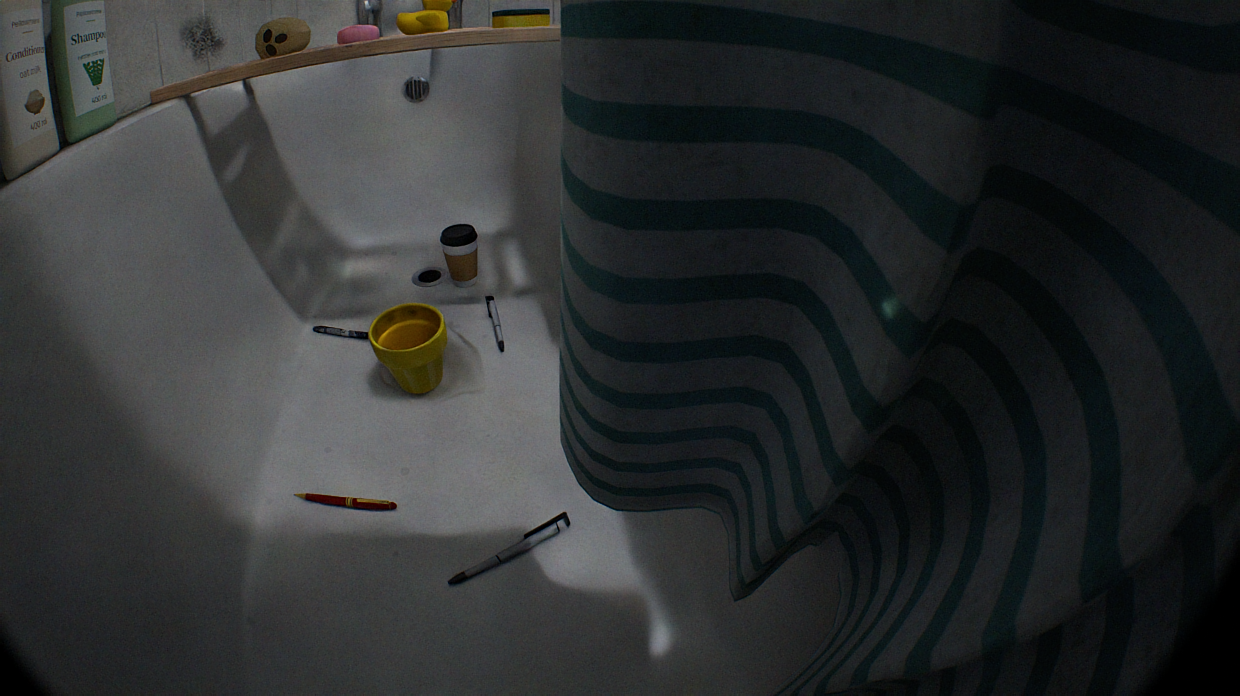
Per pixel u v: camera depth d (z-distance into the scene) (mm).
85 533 117
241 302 501
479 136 942
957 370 146
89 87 214
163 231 343
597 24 139
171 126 364
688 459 243
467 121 928
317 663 218
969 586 71
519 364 624
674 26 130
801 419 172
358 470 435
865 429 120
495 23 583
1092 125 78
